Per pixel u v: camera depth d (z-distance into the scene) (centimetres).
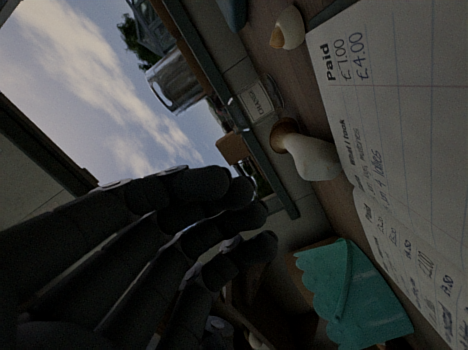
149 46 391.0
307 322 75.6
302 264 36.1
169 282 8.1
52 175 52.4
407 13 5.7
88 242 5.2
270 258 9.2
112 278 5.9
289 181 50.5
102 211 5.7
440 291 12.2
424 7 5.2
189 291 9.1
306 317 77.2
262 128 44.3
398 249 15.0
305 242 60.4
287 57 19.0
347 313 28.6
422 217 9.9
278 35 13.6
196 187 6.3
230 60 38.2
